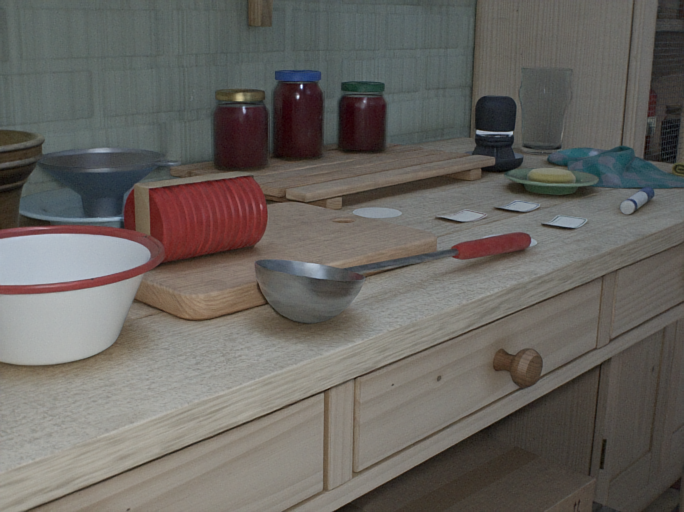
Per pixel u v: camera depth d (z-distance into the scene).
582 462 1.740
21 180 0.738
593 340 1.008
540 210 1.105
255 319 0.696
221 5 1.284
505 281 0.807
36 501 0.477
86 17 1.130
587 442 1.724
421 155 1.339
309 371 0.620
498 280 0.809
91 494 0.539
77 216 1.003
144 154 1.058
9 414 0.525
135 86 1.202
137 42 1.192
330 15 1.444
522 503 1.365
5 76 1.066
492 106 1.346
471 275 0.824
